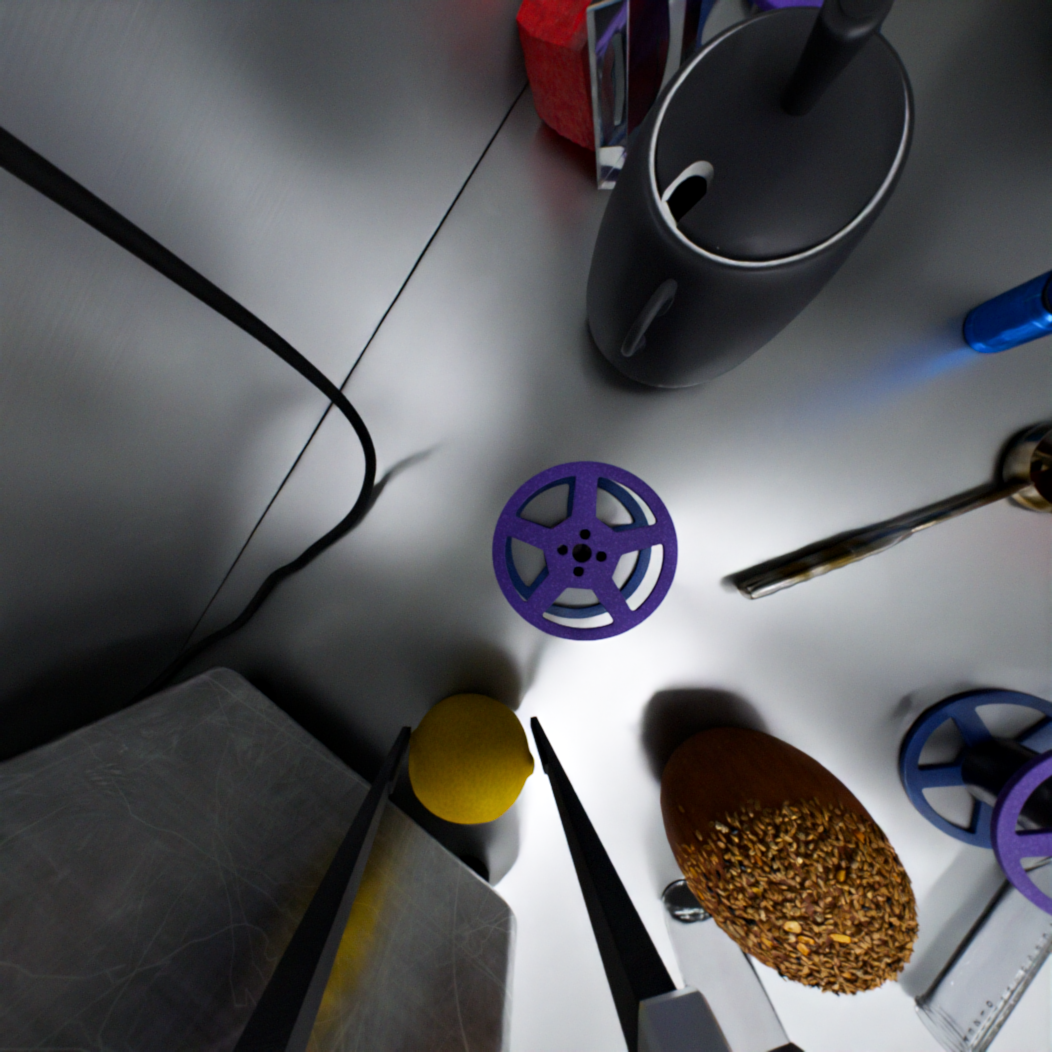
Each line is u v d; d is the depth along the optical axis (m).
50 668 0.131
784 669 0.147
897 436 0.135
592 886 0.075
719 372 0.122
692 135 0.076
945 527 0.135
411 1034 0.102
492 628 0.164
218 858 0.107
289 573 0.177
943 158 0.126
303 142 0.094
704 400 0.144
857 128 0.070
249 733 0.144
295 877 0.115
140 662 0.169
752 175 0.073
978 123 0.124
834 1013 0.155
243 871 0.108
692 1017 0.052
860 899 0.093
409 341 0.159
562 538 0.125
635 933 0.065
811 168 0.071
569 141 0.143
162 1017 0.080
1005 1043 0.145
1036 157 0.122
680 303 0.092
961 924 0.144
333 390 0.111
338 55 0.089
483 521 0.161
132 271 0.083
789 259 0.079
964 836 0.140
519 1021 0.177
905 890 0.097
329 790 0.145
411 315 0.158
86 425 0.094
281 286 0.113
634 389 0.147
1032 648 0.134
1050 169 0.122
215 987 0.088
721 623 0.149
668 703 0.155
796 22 0.071
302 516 0.174
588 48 0.109
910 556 0.137
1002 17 0.121
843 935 0.092
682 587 0.150
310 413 0.159
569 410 0.151
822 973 0.094
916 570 0.137
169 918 0.092
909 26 0.125
